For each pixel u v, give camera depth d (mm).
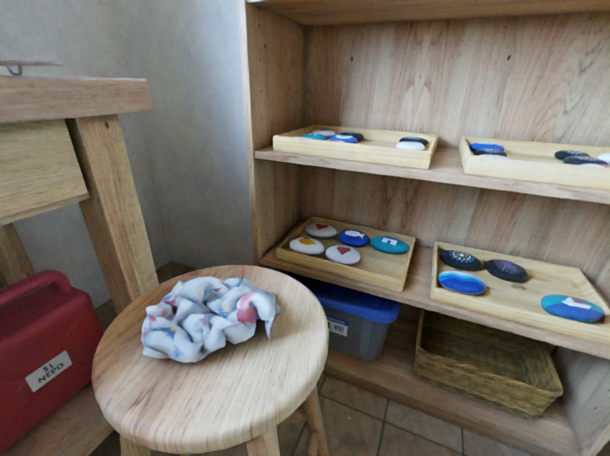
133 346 350
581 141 697
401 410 878
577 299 664
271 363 333
